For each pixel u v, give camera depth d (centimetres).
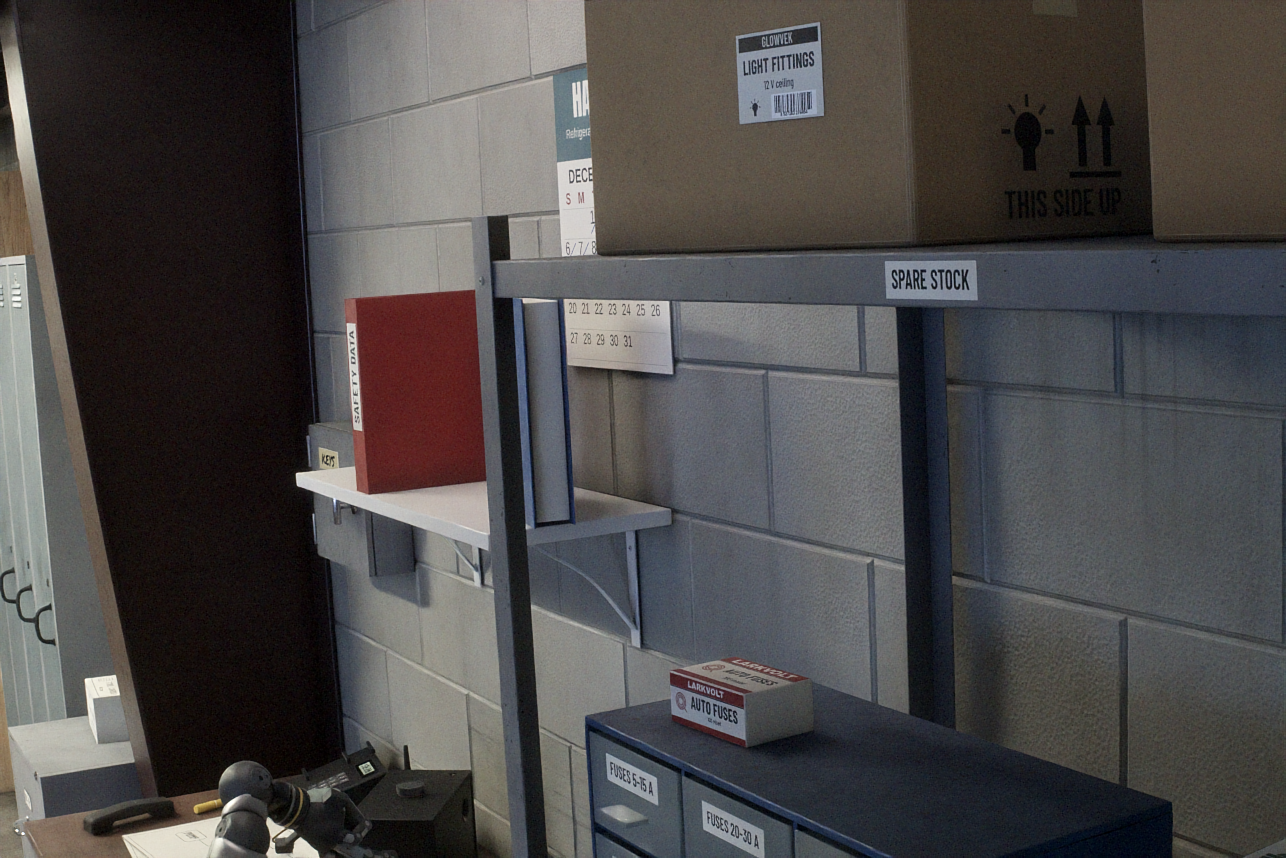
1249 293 79.6
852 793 129.3
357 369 261.4
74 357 348.4
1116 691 164.0
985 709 181.7
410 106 305.8
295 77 357.8
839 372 200.1
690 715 148.9
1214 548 151.4
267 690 372.9
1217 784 153.0
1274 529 145.0
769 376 212.5
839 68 121.4
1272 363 143.6
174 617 361.9
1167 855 122.3
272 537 371.6
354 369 262.7
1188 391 152.5
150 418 357.0
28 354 416.2
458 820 286.6
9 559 481.6
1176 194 97.0
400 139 311.0
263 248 366.8
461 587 305.0
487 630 296.7
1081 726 168.8
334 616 369.6
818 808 126.4
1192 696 155.1
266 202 366.4
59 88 343.1
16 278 423.3
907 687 193.5
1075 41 125.2
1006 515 176.2
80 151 346.2
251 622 370.3
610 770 151.0
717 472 225.4
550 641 274.7
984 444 178.9
